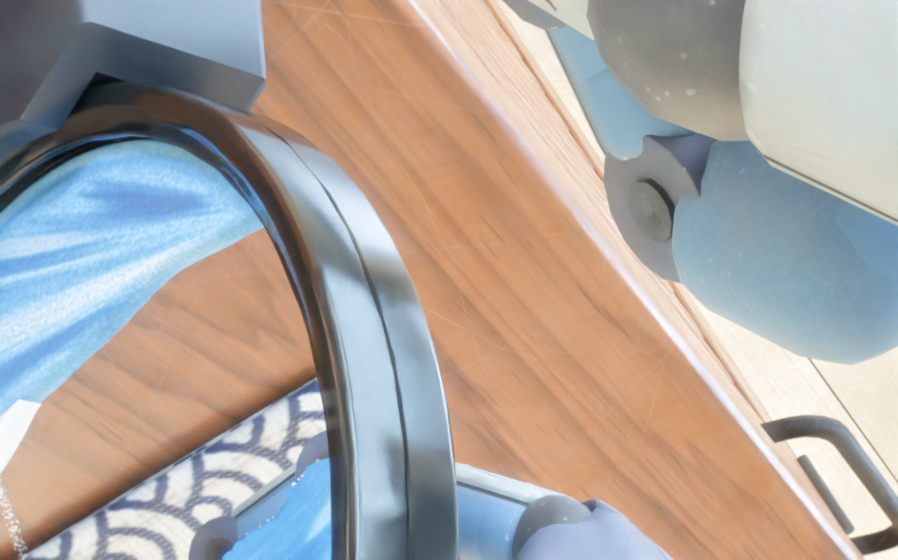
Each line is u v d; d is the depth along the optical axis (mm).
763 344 1966
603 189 1114
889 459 2155
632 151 168
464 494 350
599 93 168
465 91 467
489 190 489
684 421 569
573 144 1105
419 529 314
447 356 520
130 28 380
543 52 1643
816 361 2010
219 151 352
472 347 521
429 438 321
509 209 495
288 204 335
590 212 526
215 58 391
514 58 1123
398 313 331
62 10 378
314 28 441
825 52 124
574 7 140
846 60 123
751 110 130
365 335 323
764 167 161
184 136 364
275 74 446
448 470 321
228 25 397
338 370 317
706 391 564
